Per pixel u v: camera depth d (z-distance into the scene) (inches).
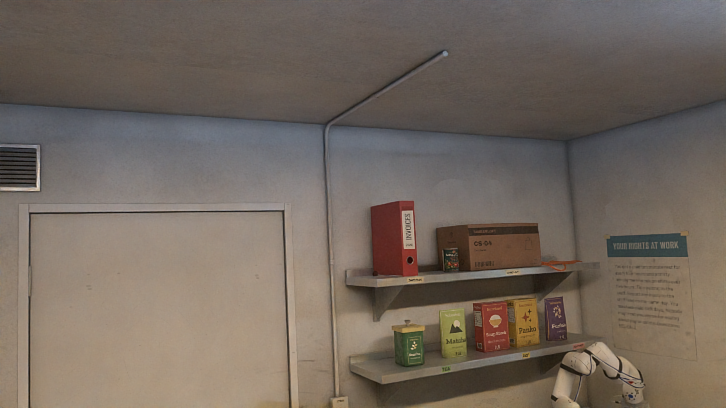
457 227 91.59
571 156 115.15
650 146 98.54
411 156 98.02
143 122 77.95
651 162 98.38
